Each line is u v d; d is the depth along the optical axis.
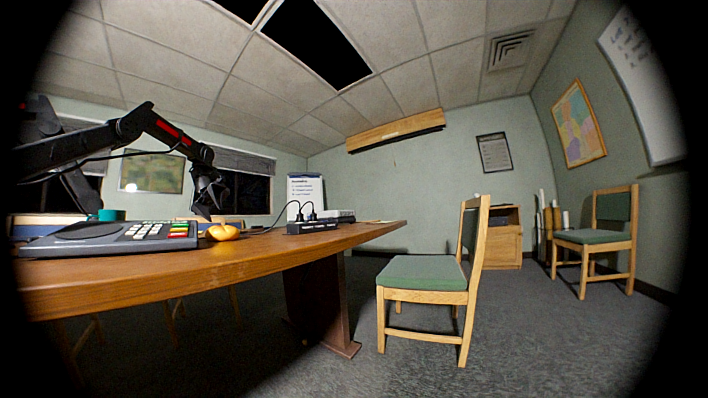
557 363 0.276
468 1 0.618
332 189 3.528
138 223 0.206
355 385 0.494
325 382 0.512
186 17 0.547
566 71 0.667
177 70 0.941
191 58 0.894
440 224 2.250
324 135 2.983
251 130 2.441
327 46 1.152
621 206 0.407
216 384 0.397
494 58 1.068
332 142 3.317
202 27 0.676
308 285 0.869
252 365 0.560
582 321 0.370
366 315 1.082
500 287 1.073
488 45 0.943
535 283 0.926
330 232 0.565
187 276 0.127
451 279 0.581
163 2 0.371
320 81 1.613
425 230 2.380
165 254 0.174
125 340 0.386
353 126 2.723
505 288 1.031
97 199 0.208
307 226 0.569
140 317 0.618
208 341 0.650
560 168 1.155
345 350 0.700
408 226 2.545
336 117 2.411
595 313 0.353
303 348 0.737
